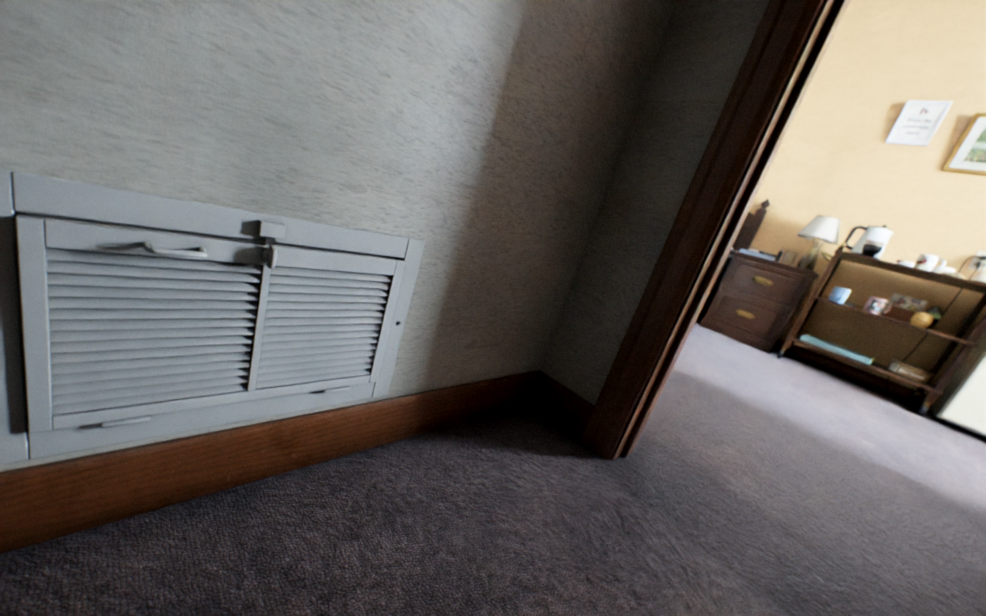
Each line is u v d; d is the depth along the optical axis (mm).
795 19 583
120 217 323
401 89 441
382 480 570
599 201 814
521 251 706
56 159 290
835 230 2599
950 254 2383
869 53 2632
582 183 748
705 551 627
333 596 401
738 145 635
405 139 469
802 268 2557
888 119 2569
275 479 517
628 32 661
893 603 640
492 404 826
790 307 2614
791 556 679
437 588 441
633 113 768
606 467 774
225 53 329
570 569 518
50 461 362
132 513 416
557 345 900
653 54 734
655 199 742
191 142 337
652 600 510
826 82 2787
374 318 540
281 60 357
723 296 2893
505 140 575
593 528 603
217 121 343
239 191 376
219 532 430
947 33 2391
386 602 411
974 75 2317
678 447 948
